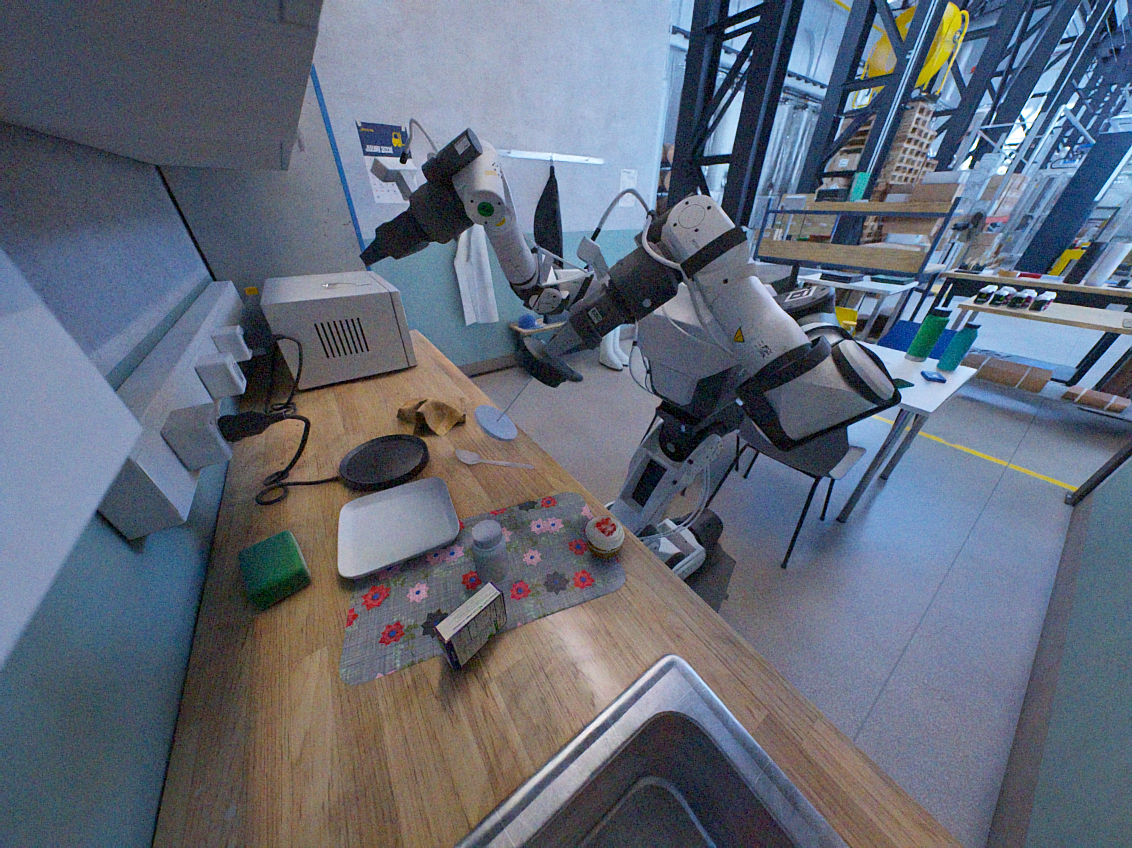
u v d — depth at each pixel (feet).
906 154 22.135
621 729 1.284
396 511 2.155
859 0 18.282
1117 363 9.200
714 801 1.344
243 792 1.144
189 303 3.014
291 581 1.685
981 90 23.211
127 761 1.080
